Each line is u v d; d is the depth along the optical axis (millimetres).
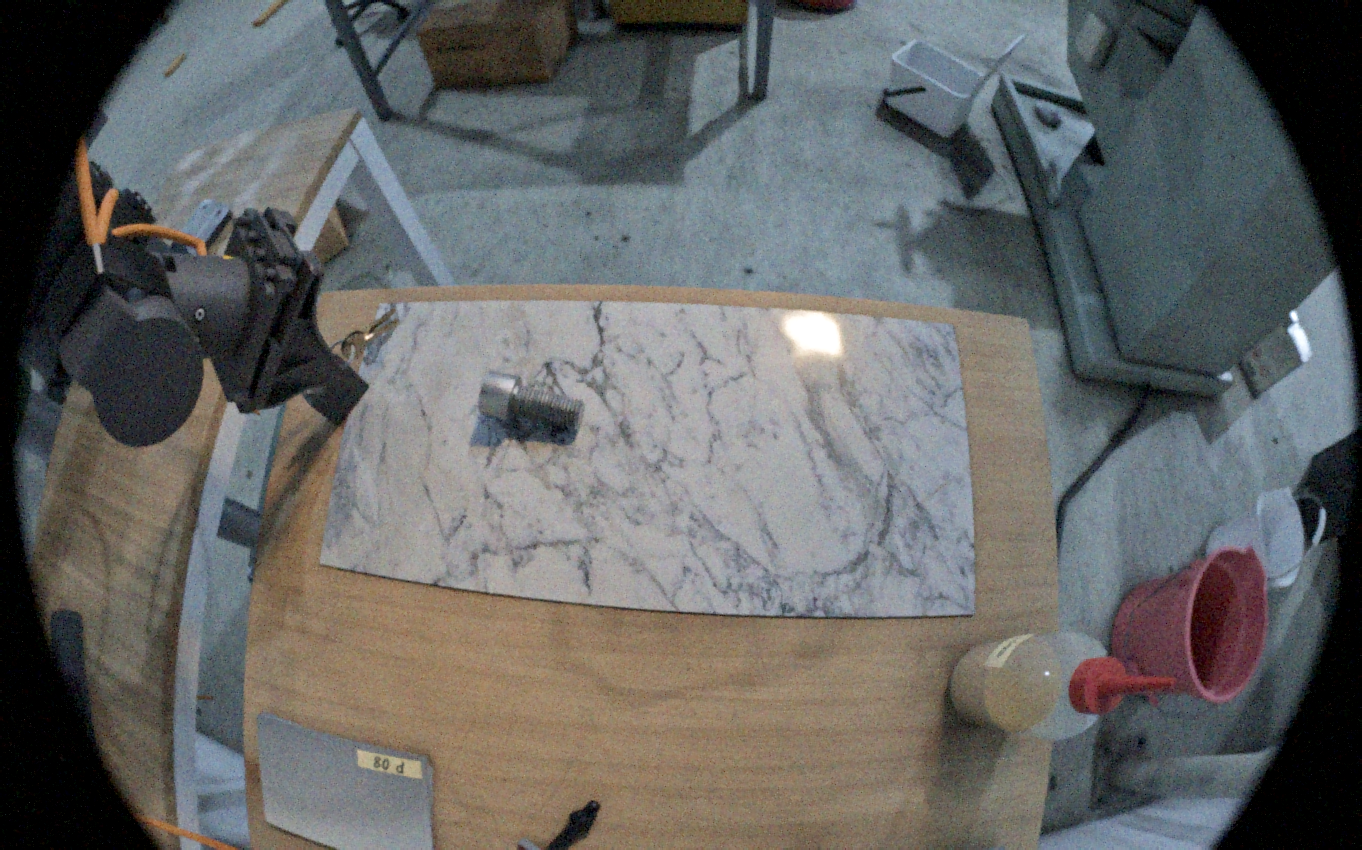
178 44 2391
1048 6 1971
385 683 340
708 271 1381
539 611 358
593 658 347
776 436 391
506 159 1537
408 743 326
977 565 359
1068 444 1216
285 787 303
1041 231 1396
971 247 1404
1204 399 1247
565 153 1534
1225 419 1224
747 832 307
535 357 415
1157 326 1022
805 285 1363
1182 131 805
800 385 403
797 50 1698
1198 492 1158
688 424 395
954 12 1853
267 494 386
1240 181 659
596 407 401
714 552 367
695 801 315
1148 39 867
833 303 426
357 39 1331
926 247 1402
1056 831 906
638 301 430
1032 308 1341
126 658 296
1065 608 1089
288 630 350
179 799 276
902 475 380
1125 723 981
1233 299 864
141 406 163
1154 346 1090
